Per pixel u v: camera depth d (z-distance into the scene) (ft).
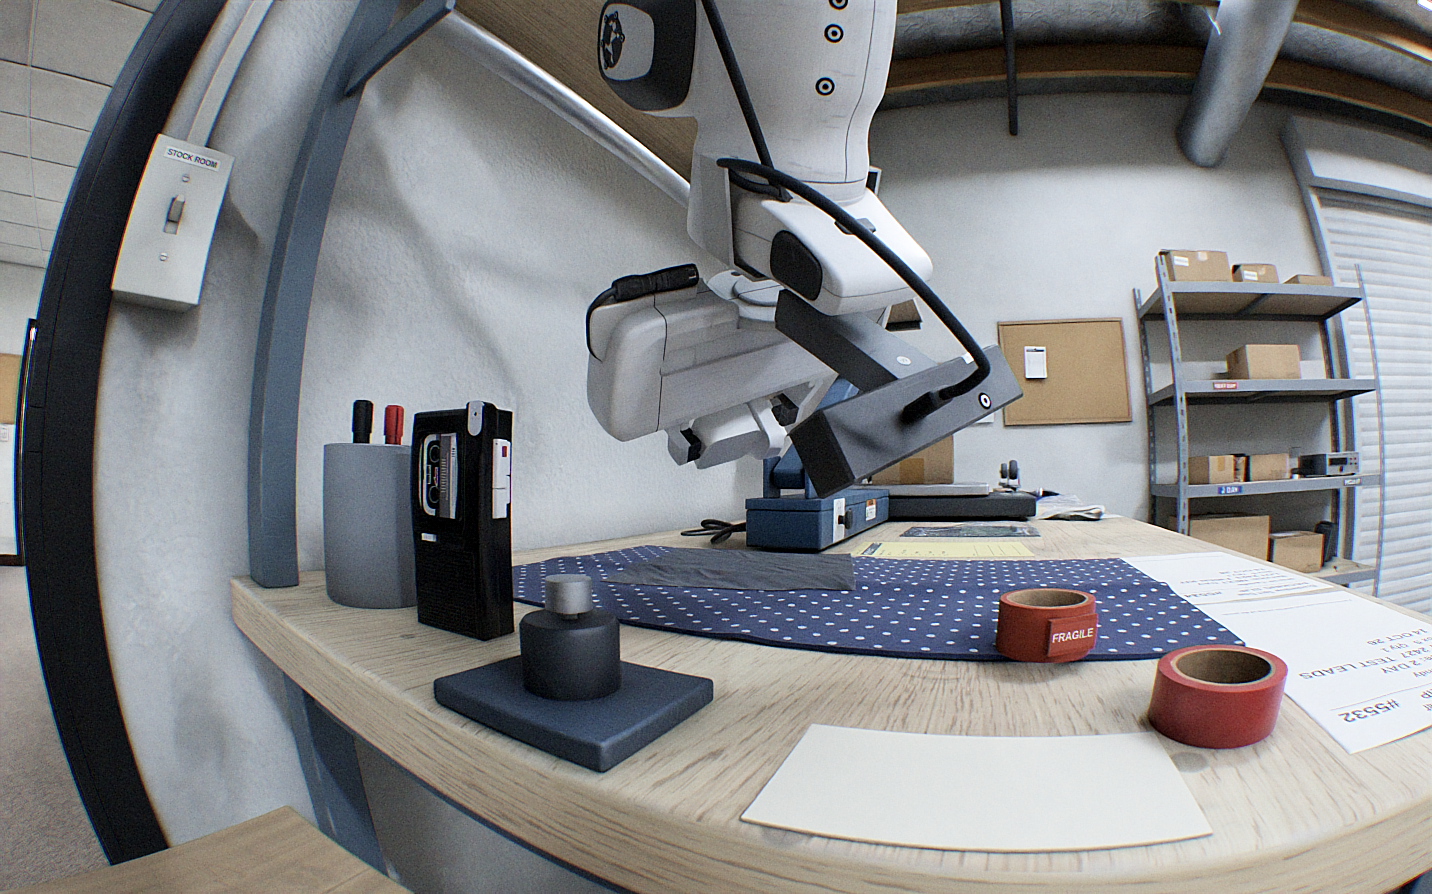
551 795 0.448
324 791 0.952
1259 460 4.839
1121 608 0.845
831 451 0.655
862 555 1.887
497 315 1.886
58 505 0.584
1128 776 0.327
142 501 0.805
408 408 1.555
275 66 0.996
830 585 1.256
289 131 1.096
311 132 1.060
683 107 0.806
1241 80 3.662
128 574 0.748
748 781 0.441
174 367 0.890
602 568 1.566
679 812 0.391
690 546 2.214
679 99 0.780
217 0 0.736
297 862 0.359
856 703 0.615
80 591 0.612
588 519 2.315
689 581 1.381
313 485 1.257
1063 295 7.230
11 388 6.106
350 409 1.371
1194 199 6.020
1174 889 0.193
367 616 0.892
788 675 0.730
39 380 0.540
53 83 2.352
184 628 0.866
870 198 0.826
